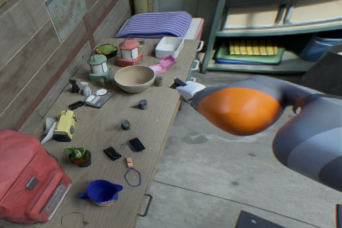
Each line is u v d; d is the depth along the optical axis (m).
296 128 0.400
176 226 1.485
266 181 1.534
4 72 1.015
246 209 1.460
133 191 0.951
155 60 1.433
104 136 1.157
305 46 1.954
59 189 0.886
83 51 1.576
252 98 0.493
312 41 1.872
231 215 1.456
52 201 0.867
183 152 1.796
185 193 1.600
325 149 0.368
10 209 0.739
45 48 1.217
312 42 1.872
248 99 0.494
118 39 1.672
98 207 0.942
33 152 0.751
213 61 2.210
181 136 1.887
